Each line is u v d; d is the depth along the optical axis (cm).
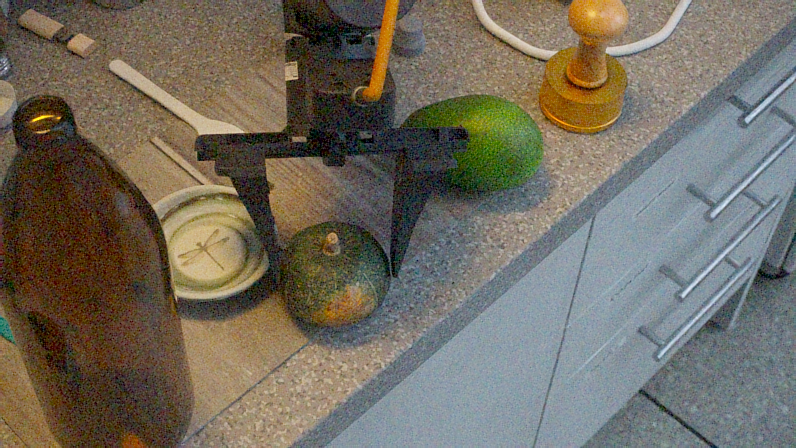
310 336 80.5
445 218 87.0
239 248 83.6
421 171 76.6
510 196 88.9
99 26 98.6
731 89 100.6
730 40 100.3
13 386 77.2
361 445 97.0
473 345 102.6
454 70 96.7
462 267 84.8
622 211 112.0
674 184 118.7
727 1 103.4
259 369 78.8
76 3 100.3
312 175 89.0
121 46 97.2
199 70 95.8
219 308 81.6
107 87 94.3
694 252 141.5
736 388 182.1
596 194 90.4
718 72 97.8
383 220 86.7
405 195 78.1
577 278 113.9
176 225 84.5
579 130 92.6
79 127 91.7
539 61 97.7
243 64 96.3
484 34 99.4
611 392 152.2
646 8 102.3
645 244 123.7
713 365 184.5
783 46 104.9
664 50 99.2
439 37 99.0
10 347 79.0
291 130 75.4
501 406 119.5
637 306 136.2
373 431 97.1
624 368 149.6
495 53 98.1
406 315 82.2
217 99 93.4
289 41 76.3
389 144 78.7
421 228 86.4
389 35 63.6
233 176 74.5
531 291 105.5
